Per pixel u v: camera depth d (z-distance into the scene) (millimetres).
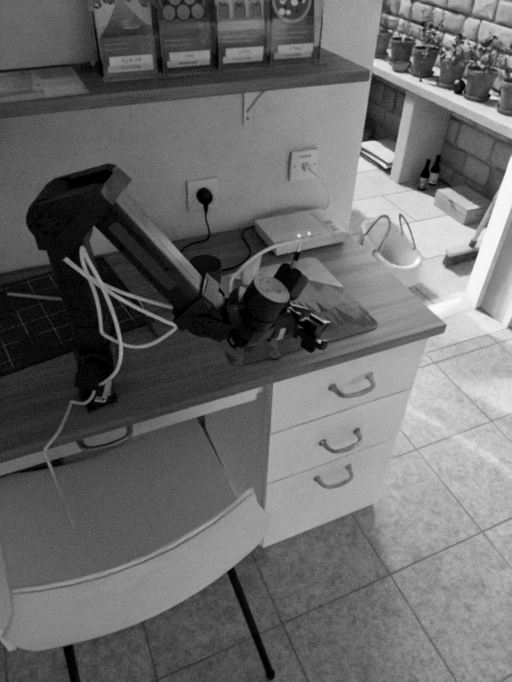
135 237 707
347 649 1330
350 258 1329
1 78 943
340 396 1137
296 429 1204
